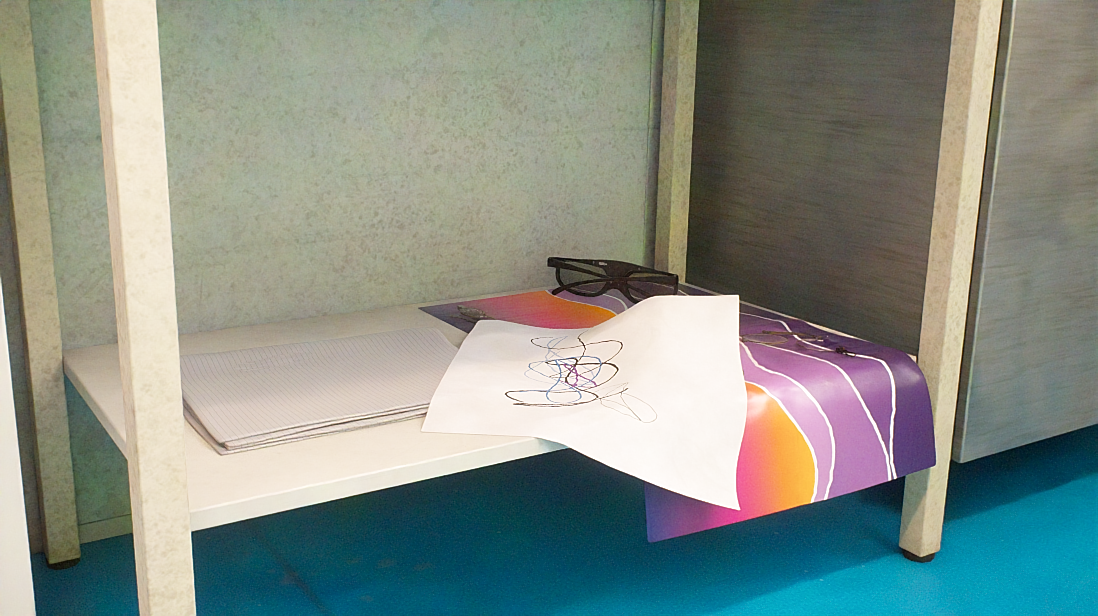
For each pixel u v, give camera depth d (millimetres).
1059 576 1153
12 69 1008
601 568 1151
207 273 1195
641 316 1073
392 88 1261
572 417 945
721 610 1074
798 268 1357
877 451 1083
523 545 1198
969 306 1161
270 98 1190
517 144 1363
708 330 1061
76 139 1097
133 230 674
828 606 1085
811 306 1347
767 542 1215
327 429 903
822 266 1324
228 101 1167
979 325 1158
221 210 1188
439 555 1172
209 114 1160
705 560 1172
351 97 1238
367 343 1105
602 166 1437
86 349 1114
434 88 1288
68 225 1111
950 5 1135
